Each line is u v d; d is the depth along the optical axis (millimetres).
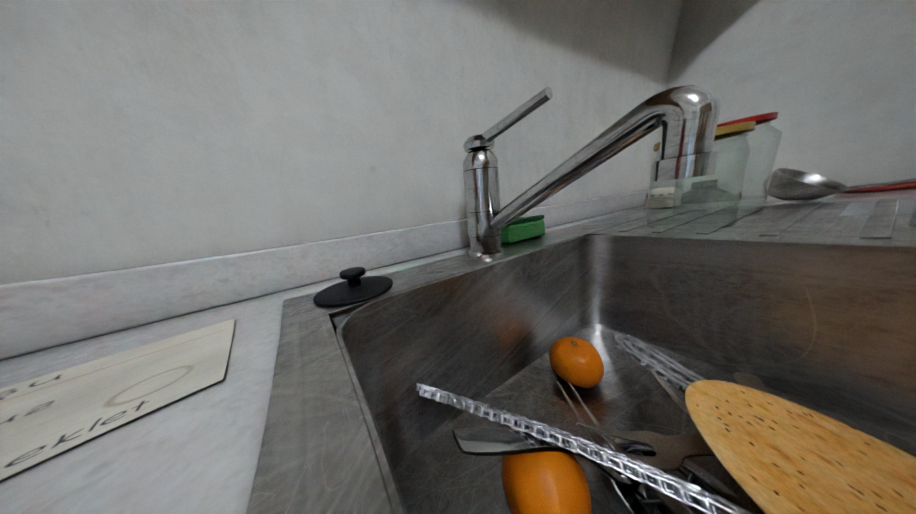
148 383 137
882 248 239
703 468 221
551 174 220
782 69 690
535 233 405
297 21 268
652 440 223
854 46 637
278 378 119
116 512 82
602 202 664
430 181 374
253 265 251
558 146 553
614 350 359
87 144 210
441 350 251
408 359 230
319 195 291
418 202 366
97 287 207
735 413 205
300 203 281
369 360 201
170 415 113
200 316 223
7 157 198
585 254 396
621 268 379
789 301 272
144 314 219
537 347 350
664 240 332
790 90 684
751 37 716
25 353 199
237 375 131
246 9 248
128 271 213
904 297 239
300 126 275
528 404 280
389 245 330
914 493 189
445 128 380
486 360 292
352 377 114
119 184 217
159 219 228
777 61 693
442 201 390
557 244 355
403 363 227
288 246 266
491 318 290
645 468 156
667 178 155
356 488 70
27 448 113
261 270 255
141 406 120
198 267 231
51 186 205
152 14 222
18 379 168
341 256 296
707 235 320
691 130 147
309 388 109
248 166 254
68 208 208
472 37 393
